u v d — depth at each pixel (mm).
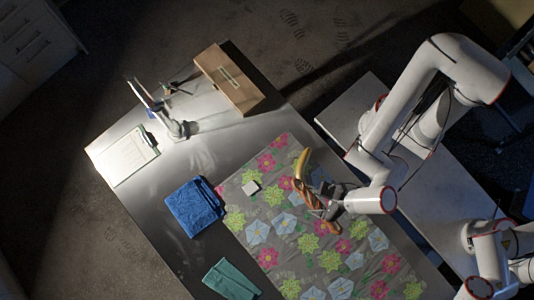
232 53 1603
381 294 1391
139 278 2219
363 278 1404
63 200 2320
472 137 2410
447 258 1407
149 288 2207
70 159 2379
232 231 1444
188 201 1453
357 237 1438
